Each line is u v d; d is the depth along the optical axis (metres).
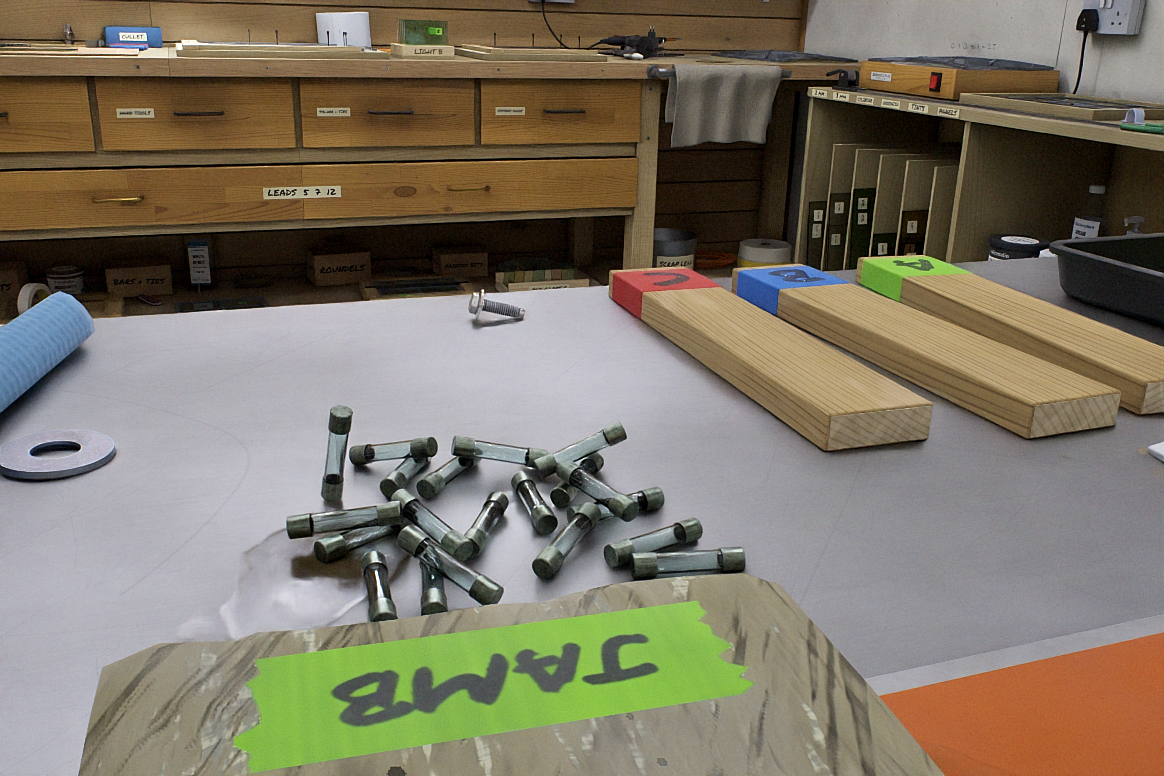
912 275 0.544
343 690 0.119
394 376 0.418
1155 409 0.399
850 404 0.361
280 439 0.355
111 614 0.252
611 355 0.450
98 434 0.348
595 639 0.130
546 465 0.327
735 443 0.362
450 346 0.456
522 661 0.125
